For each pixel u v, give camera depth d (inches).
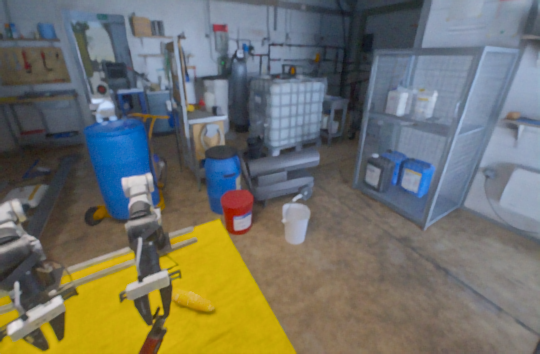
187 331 30.79
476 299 68.21
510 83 87.08
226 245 44.76
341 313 63.59
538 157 84.70
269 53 233.01
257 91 160.53
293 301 66.48
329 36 267.58
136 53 180.56
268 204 109.42
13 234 21.27
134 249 23.48
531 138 85.30
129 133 82.73
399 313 63.90
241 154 163.94
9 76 148.95
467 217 102.96
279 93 145.56
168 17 183.60
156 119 189.29
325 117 184.79
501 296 69.27
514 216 93.49
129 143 83.05
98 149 79.88
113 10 165.34
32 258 20.50
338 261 79.67
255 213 103.09
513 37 84.09
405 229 94.97
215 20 202.08
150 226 23.97
